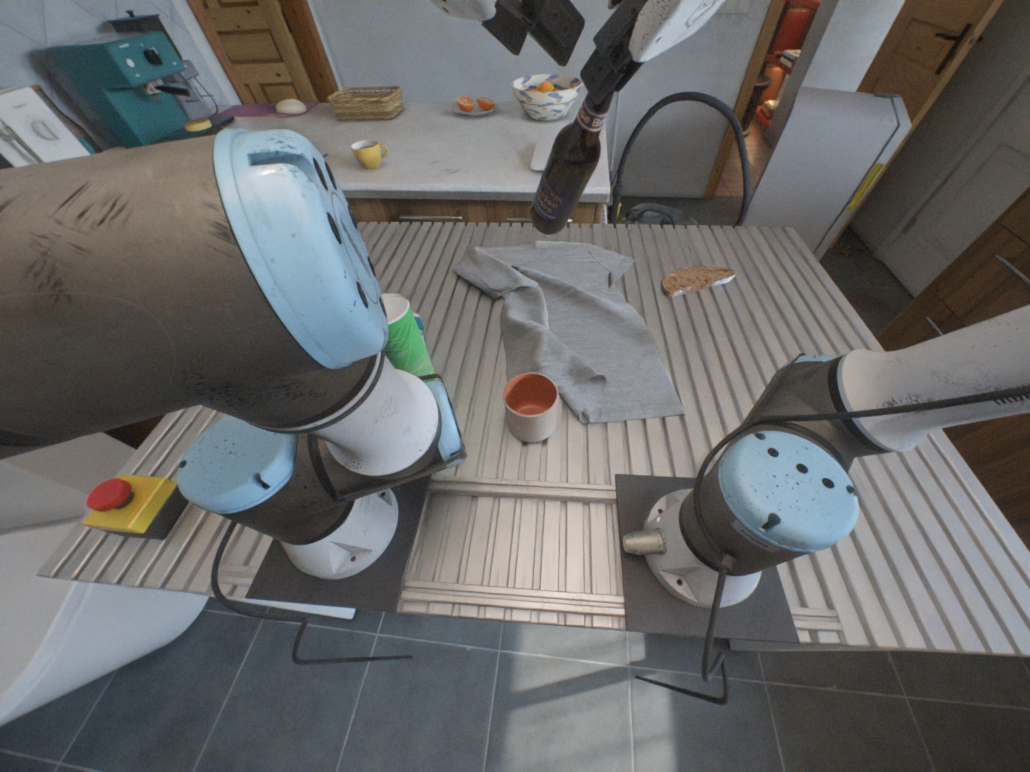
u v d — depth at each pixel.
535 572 0.438
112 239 0.078
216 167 0.083
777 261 0.810
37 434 0.096
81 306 0.079
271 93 2.382
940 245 1.894
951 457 0.503
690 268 0.779
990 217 1.660
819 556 0.429
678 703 0.987
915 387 0.243
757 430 0.304
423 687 1.023
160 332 0.087
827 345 0.644
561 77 1.355
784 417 0.289
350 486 0.300
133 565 0.441
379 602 0.389
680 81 2.280
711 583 0.339
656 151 2.614
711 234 0.887
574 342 0.661
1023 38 1.550
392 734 0.962
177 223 0.081
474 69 2.338
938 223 1.909
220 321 0.090
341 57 2.351
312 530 0.334
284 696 1.016
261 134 0.092
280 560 0.417
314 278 0.092
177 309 0.085
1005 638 0.372
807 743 0.928
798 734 0.940
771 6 1.961
